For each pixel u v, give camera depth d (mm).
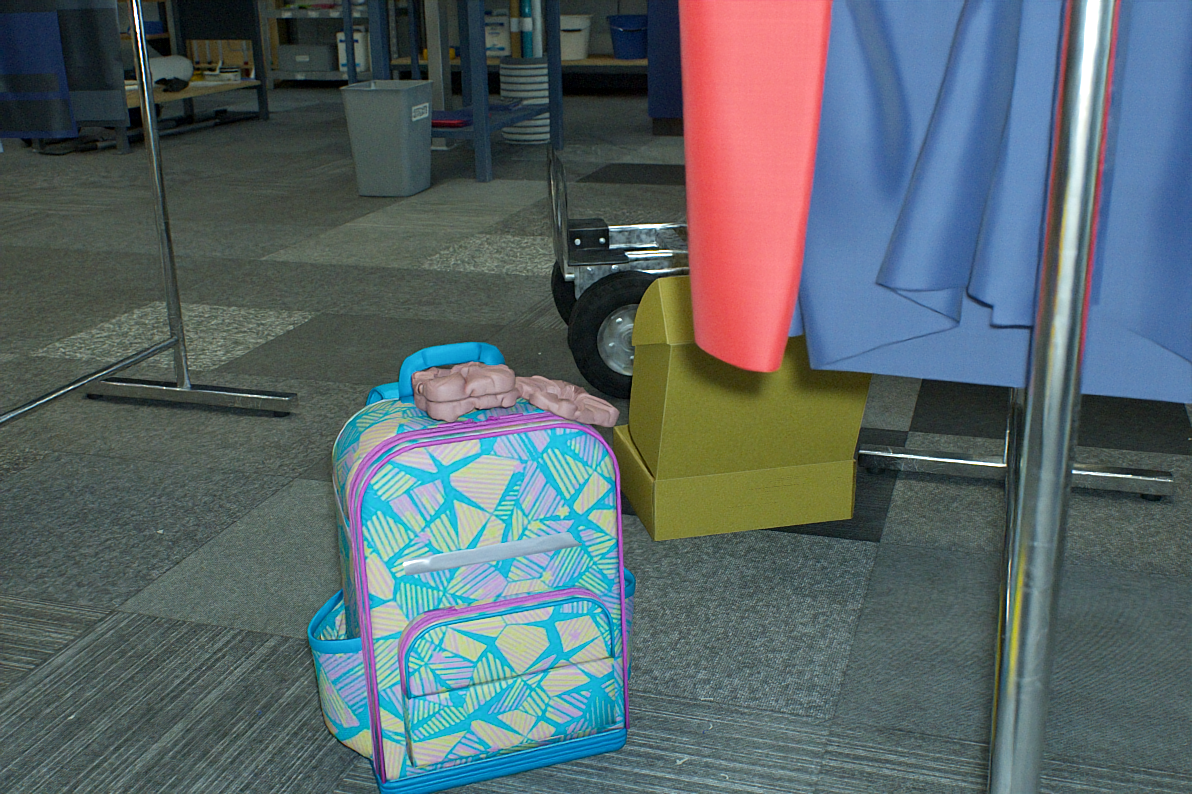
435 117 5288
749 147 782
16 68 2036
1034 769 764
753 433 1947
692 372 1847
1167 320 775
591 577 1391
